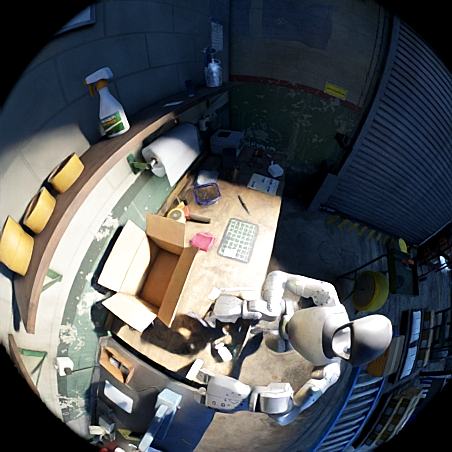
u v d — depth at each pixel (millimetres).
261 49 684
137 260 581
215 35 491
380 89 499
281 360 1030
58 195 187
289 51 635
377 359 439
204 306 624
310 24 328
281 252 1637
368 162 1148
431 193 808
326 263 1560
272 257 1606
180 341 526
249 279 698
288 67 774
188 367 458
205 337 547
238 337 553
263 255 763
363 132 915
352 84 654
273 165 1071
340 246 1673
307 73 762
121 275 490
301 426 468
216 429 514
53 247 138
